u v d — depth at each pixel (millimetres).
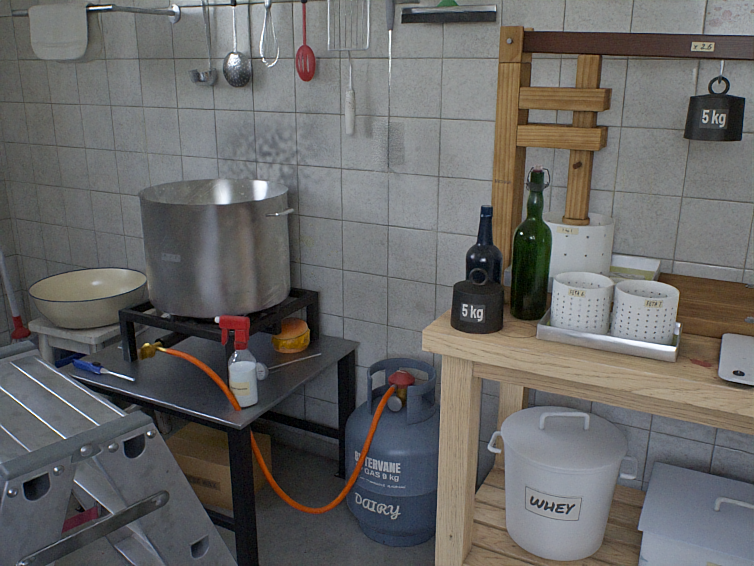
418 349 2019
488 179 1784
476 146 1775
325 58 1910
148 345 1728
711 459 1707
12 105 2566
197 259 1728
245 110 2081
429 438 1765
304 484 2138
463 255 1873
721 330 1308
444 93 1777
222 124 2133
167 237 1730
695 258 1601
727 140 1294
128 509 971
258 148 2094
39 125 2525
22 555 869
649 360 1218
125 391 1751
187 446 2063
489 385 1942
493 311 1329
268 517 1980
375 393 1909
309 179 2038
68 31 1955
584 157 1466
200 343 2055
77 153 2469
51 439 946
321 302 2138
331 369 2190
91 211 2516
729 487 1505
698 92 1507
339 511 2010
